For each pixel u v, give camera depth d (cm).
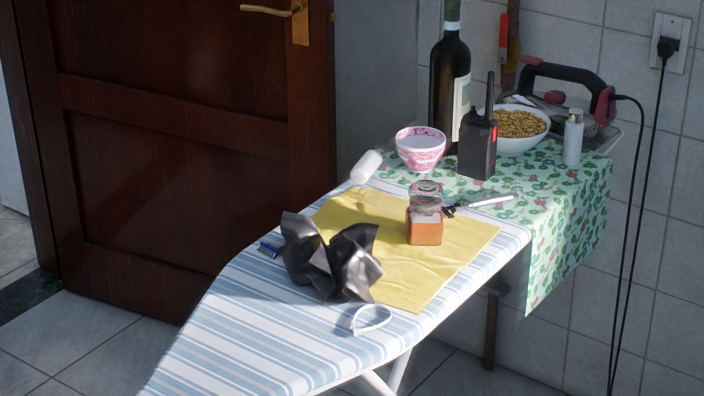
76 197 302.2
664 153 236.5
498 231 184.9
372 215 189.8
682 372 258.0
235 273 174.9
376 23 269.4
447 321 297.1
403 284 171.8
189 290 298.5
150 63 268.8
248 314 165.4
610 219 251.9
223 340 159.9
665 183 239.4
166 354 157.4
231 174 273.6
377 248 180.8
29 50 284.0
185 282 297.8
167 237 294.8
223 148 270.8
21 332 306.8
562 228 196.4
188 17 256.8
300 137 256.2
